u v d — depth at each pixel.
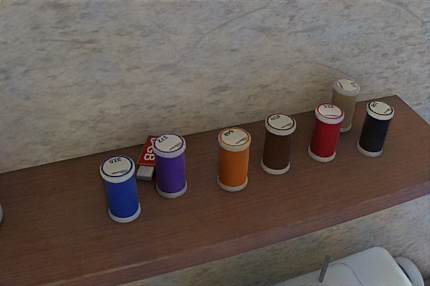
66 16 0.305
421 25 0.428
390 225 0.658
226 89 0.396
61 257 0.299
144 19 0.328
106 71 0.344
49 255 0.299
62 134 0.364
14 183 0.354
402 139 0.414
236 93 0.402
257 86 0.405
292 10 0.368
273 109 0.429
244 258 0.568
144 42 0.340
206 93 0.391
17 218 0.324
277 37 0.380
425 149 0.403
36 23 0.299
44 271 0.288
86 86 0.345
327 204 0.346
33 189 0.349
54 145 0.368
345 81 0.404
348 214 0.351
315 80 0.425
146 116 0.384
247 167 0.351
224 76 0.386
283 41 0.384
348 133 0.418
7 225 0.318
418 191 0.372
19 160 0.364
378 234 0.661
